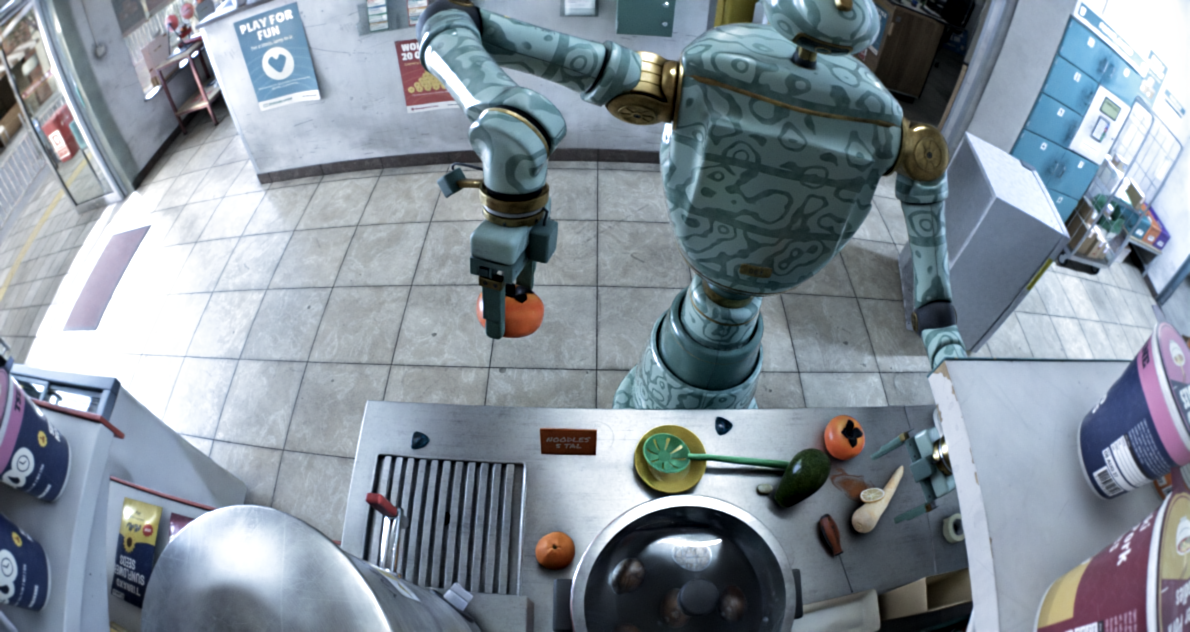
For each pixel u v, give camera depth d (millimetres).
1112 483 183
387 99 2250
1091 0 1191
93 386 886
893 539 746
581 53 641
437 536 737
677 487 799
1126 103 1335
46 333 1974
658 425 873
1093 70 1299
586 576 558
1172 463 129
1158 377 141
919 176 679
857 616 675
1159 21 894
